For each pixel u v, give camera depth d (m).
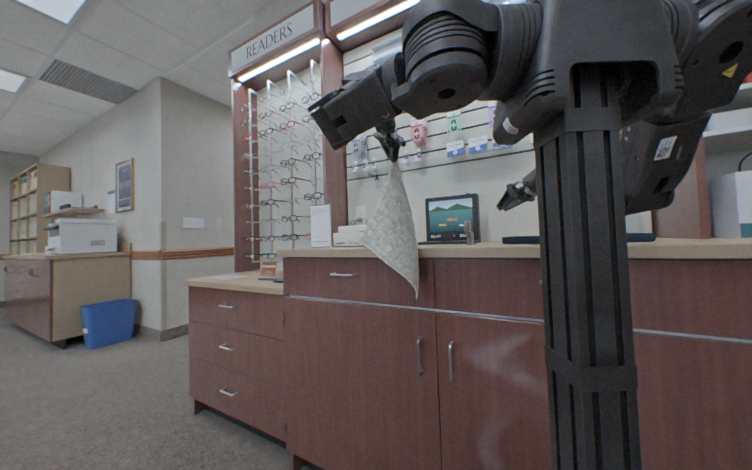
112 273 2.769
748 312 0.485
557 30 0.257
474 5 0.271
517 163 1.094
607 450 0.273
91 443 1.261
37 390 1.756
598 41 0.256
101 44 2.202
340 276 0.888
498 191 1.127
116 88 2.808
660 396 0.539
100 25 2.014
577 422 0.282
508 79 0.292
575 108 0.283
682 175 0.383
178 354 2.253
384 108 0.361
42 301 2.507
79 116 3.387
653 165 0.374
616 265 0.284
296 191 1.693
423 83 0.291
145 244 2.763
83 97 2.965
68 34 2.097
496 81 0.294
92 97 2.971
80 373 1.974
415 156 1.231
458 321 0.733
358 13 1.290
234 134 1.724
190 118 2.885
